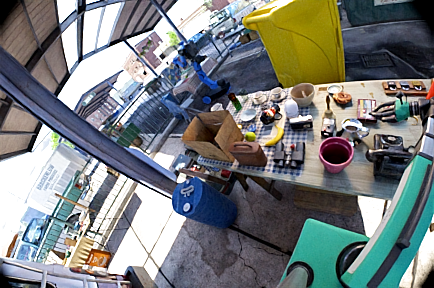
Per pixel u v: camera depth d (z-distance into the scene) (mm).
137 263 1764
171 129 3738
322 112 758
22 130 4269
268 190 1192
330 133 635
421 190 181
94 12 4422
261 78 2828
